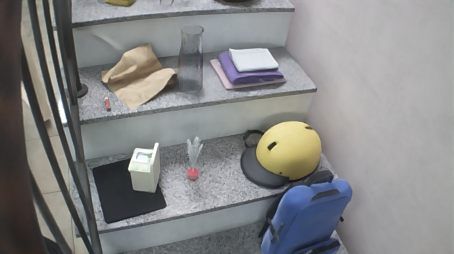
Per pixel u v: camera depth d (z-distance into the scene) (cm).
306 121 135.9
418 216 84.9
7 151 25.5
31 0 43.8
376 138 98.4
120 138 105.4
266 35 128.4
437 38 70.5
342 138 114.9
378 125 96.7
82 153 88.4
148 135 108.7
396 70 86.0
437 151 76.5
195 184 105.2
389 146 93.4
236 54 114.5
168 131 110.5
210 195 102.9
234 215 109.9
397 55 84.6
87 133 99.4
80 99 99.6
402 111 86.5
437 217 78.1
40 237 27.3
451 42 66.8
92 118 94.6
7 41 27.1
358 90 102.9
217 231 113.9
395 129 90.2
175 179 105.6
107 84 104.3
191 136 115.6
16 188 25.4
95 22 100.3
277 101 117.7
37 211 147.5
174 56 121.1
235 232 115.1
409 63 81.0
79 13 102.2
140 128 105.5
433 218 79.5
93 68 111.3
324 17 112.3
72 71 91.2
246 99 110.1
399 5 79.7
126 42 110.9
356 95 104.3
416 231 85.9
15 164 25.9
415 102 81.5
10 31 27.6
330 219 93.7
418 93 79.9
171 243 109.2
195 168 107.2
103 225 90.8
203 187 104.7
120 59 114.6
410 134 84.9
